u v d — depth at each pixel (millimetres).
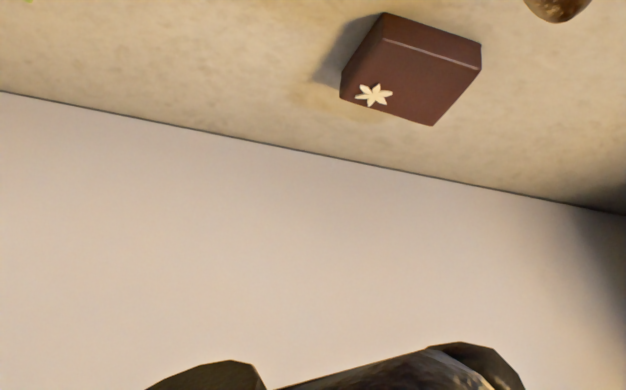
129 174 348
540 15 256
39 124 348
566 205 378
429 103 322
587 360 355
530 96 332
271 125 355
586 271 369
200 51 326
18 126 346
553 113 338
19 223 333
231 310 336
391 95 320
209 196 350
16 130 346
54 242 333
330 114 347
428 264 357
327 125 353
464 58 307
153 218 343
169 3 310
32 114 349
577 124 341
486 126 346
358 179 365
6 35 328
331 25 312
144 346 325
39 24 322
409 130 351
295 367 333
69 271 330
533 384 347
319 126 353
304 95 340
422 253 358
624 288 369
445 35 309
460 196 370
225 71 334
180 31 320
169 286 335
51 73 341
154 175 349
